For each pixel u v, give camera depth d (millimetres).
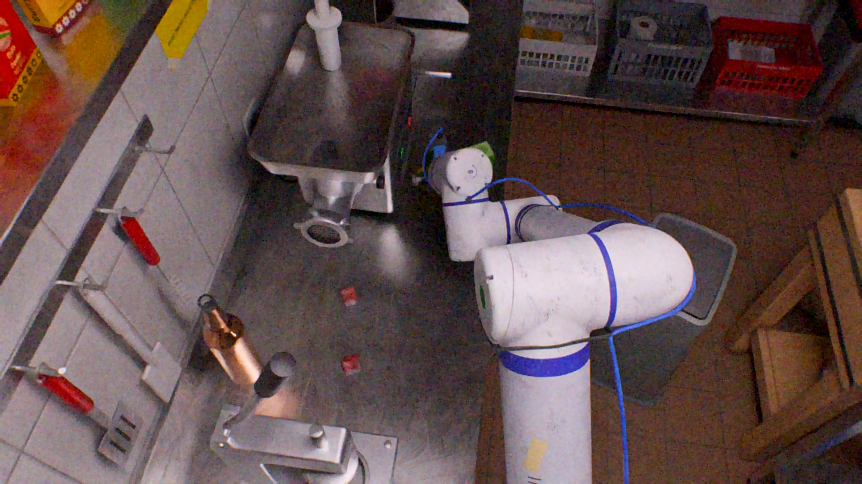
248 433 1016
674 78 2806
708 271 1859
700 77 2873
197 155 1253
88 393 984
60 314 894
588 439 829
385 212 1558
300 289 1474
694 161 2902
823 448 1728
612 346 772
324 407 1318
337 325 1423
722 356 2364
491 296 731
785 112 2754
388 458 1240
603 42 3002
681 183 2828
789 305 2052
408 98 1526
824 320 2453
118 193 985
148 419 1186
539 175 2845
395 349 1392
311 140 1306
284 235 1559
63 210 873
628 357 2083
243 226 1494
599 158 2906
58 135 604
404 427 1296
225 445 993
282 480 1214
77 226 907
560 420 788
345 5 1498
